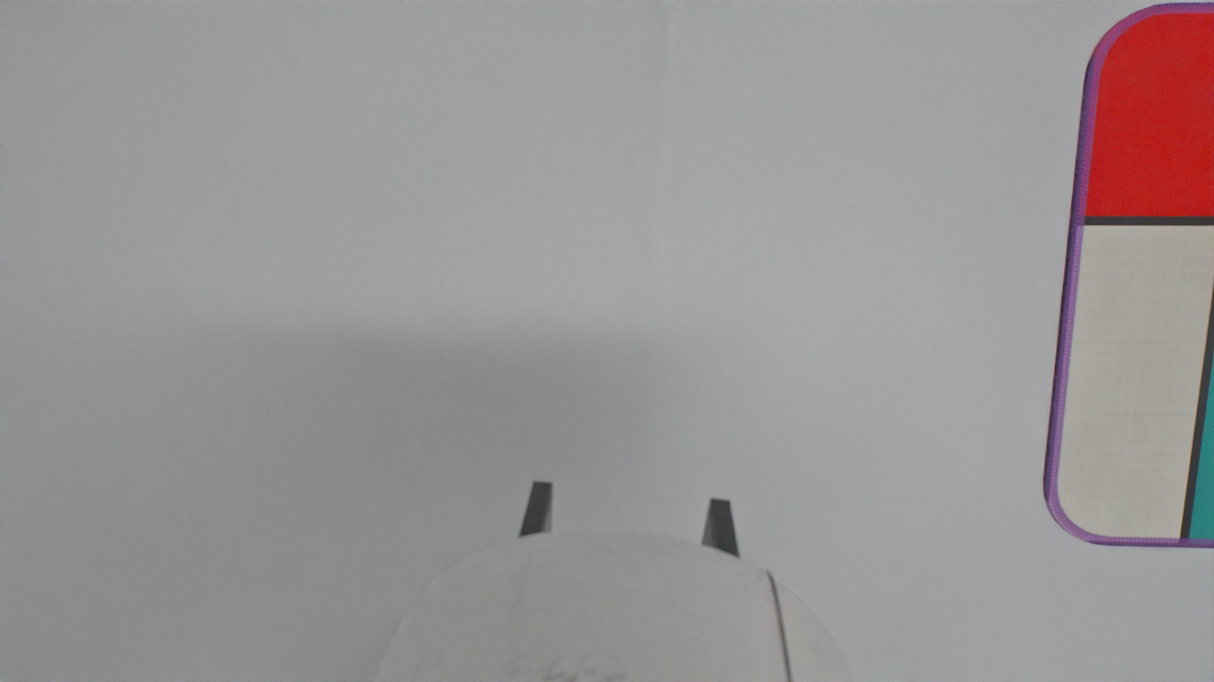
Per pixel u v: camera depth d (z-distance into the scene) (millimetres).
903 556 264
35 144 258
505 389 262
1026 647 266
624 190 249
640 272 253
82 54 252
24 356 270
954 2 235
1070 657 266
